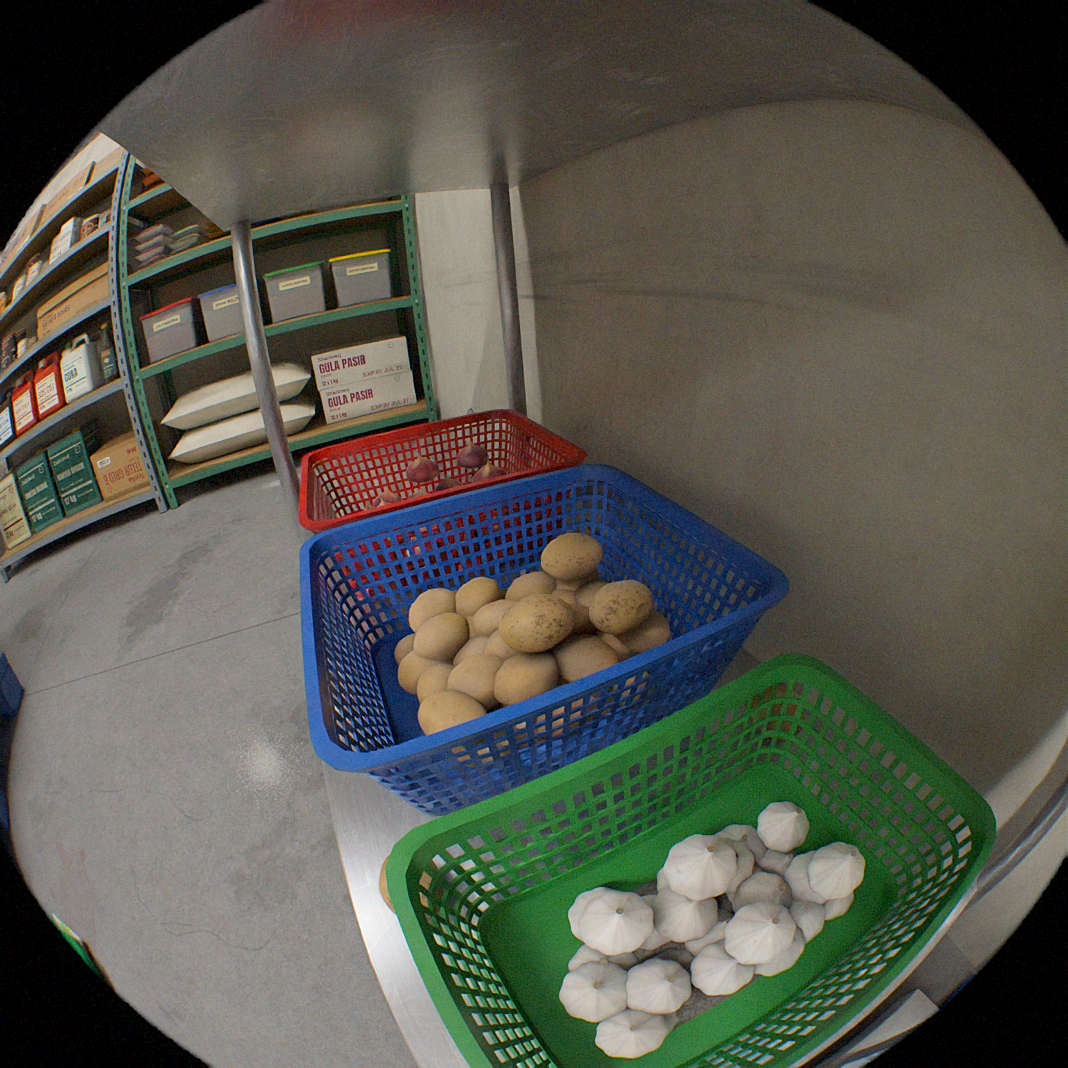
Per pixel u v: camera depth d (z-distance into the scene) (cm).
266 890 46.2
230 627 95.8
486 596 54.8
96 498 149.3
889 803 28.5
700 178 43.5
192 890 43.0
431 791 34.8
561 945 28.5
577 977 23.1
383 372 188.9
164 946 32.1
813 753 36.2
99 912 30.0
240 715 73.6
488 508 61.9
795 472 47.8
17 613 101.6
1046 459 20.3
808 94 22.5
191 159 25.6
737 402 52.8
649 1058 18.5
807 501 47.3
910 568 36.7
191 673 82.6
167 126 15.3
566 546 52.8
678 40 18.5
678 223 50.0
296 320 155.2
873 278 30.9
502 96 32.8
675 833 36.3
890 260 28.4
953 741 33.0
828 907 25.6
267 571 115.7
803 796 36.7
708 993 20.9
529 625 42.7
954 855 20.4
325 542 54.2
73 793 50.2
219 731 70.1
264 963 36.2
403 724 49.1
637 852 35.2
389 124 36.2
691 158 43.0
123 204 92.6
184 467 167.1
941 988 14.8
